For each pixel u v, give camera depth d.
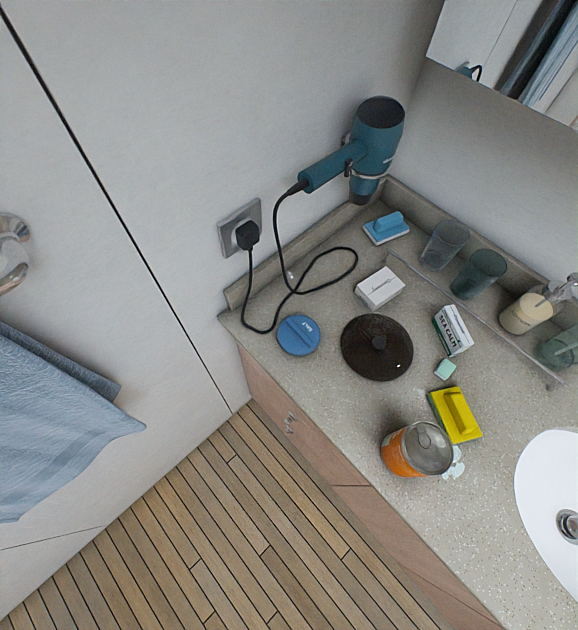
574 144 0.515
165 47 0.298
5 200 0.292
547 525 0.666
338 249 0.787
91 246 0.384
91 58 0.266
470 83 0.569
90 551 1.230
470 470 0.574
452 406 0.588
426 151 0.702
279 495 1.314
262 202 0.554
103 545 1.238
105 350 0.532
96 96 0.287
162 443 1.049
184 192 0.425
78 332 0.464
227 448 1.391
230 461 1.368
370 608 1.159
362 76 0.512
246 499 1.307
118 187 0.358
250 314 0.708
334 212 0.746
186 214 0.453
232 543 1.242
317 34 0.401
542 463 0.706
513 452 0.587
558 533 0.660
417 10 0.496
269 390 0.957
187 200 0.438
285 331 0.668
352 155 0.513
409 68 0.584
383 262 0.770
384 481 0.566
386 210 0.842
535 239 0.644
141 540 1.245
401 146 0.739
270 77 0.397
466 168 0.661
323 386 0.639
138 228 0.413
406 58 0.558
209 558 1.221
